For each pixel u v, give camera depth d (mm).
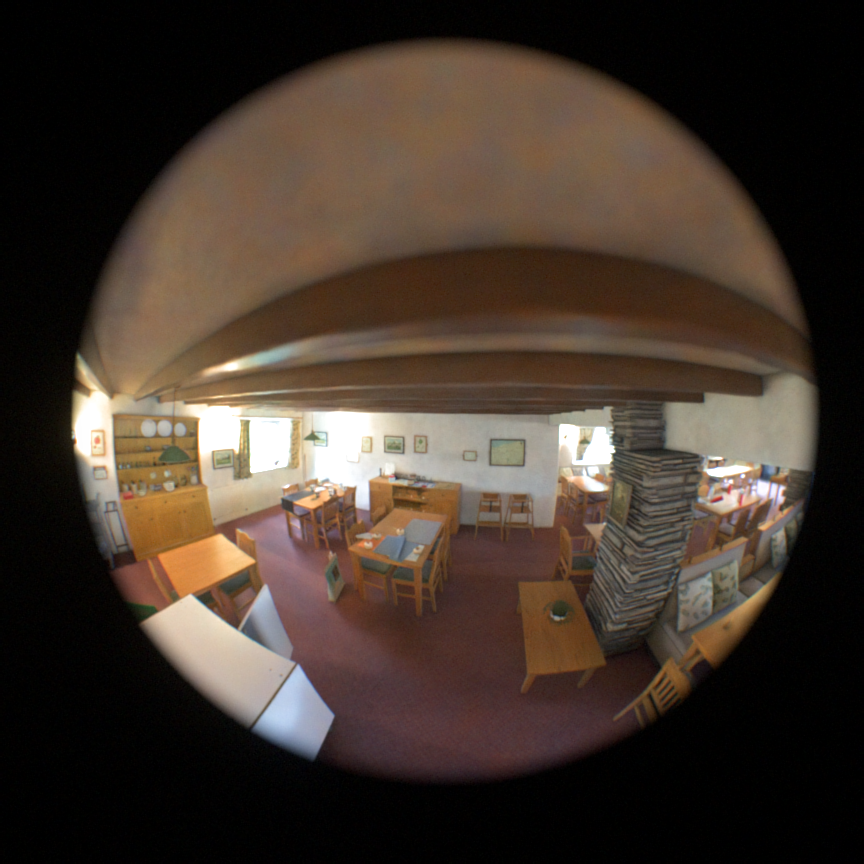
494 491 3888
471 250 228
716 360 416
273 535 2724
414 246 229
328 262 241
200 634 326
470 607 1835
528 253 214
